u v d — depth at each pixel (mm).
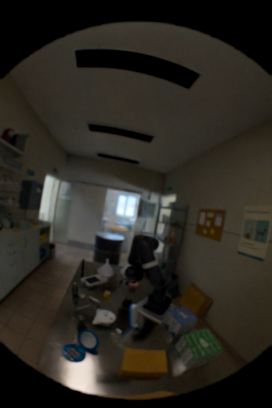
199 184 2373
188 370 203
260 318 576
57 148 2856
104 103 1420
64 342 288
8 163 1120
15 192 1616
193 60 532
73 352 250
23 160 1632
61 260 2709
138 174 4194
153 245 676
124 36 349
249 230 1164
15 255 1219
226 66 438
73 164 3775
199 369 194
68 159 3730
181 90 999
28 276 1591
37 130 1712
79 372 158
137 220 4233
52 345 242
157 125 1842
